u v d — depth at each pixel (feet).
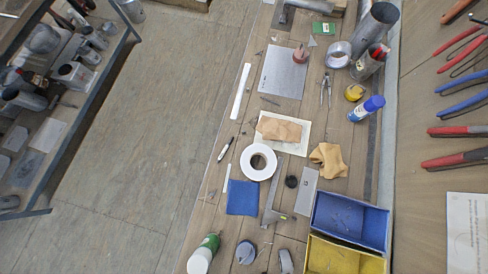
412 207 1.719
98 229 4.828
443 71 1.625
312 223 2.086
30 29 3.657
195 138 5.511
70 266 4.593
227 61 6.282
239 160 2.410
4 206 4.108
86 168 5.289
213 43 6.504
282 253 1.983
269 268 2.059
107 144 5.487
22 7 3.484
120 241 4.741
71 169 5.285
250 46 2.929
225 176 2.353
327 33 2.954
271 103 2.640
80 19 5.582
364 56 2.421
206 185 2.324
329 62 2.758
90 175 5.231
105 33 5.822
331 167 2.245
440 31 1.916
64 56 5.585
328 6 2.607
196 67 6.226
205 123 5.644
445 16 1.798
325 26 2.992
